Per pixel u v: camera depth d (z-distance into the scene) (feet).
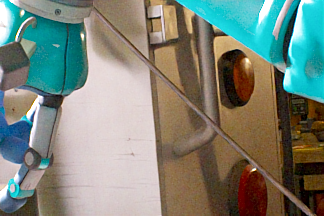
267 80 4.235
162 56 3.354
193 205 3.502
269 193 4.179
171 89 3.400
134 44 3.294
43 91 1.808
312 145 9.031
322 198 16.742
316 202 16.710
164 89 3.352
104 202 3.415
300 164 16.091
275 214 4.231
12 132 1.960
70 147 3.481
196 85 3.584
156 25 3.327
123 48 3.321
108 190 3.401
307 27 1.345
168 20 3.265
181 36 3.496
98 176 3.421
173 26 3.296
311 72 1.379
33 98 3.561
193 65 3.571
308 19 1.337
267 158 4.180
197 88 3.590
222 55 3.813
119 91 3.343
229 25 1.469
